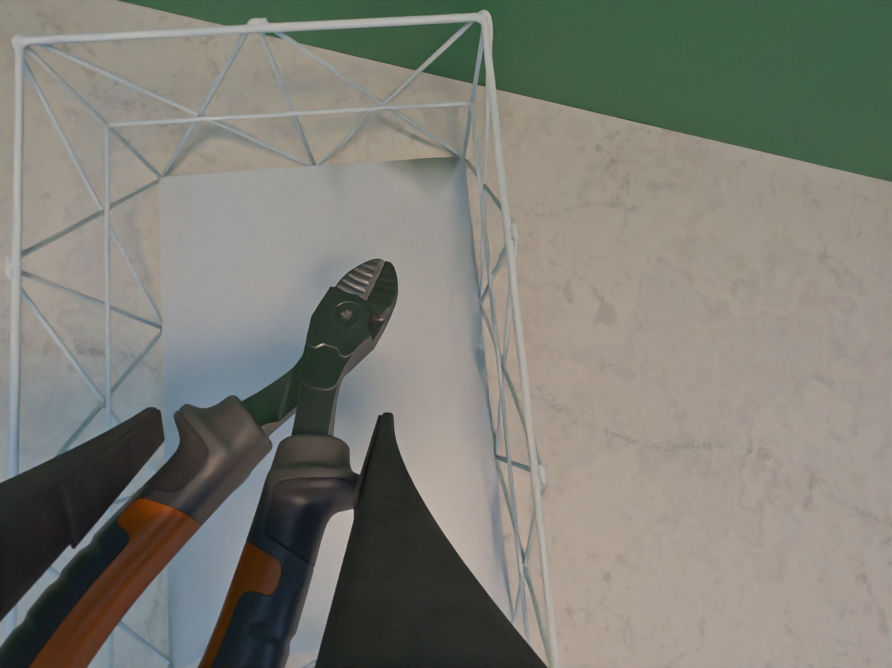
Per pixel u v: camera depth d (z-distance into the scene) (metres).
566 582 0.439
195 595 0.420
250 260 0.458
